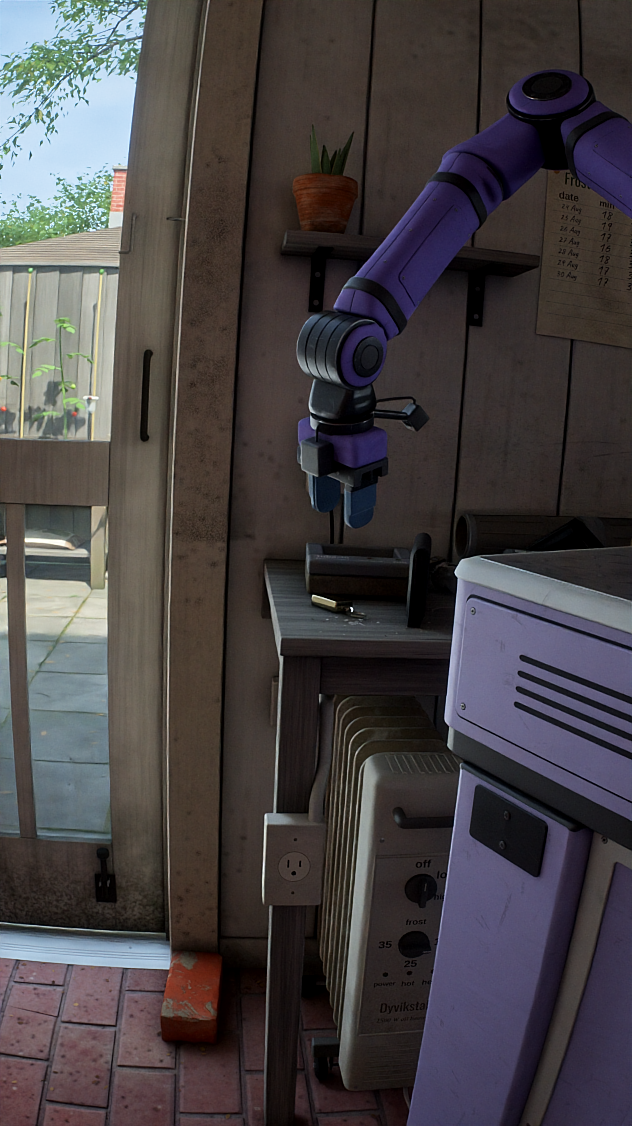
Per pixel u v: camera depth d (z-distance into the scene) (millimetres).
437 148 1281
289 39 1217
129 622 1456
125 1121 1065
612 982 519
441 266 909
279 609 1047
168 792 1402
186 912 1450
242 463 1340
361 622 1010
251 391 1321
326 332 858
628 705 480
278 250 1284
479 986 604
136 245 1339
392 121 1264
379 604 1105
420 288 898
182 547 1328
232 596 1378
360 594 1124
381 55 1240
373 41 1237
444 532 1402
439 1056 648
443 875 1035
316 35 1221
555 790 541
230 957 1501
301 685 958
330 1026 1355
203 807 1414
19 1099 1064
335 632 959
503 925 581
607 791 498
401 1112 1141
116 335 1363
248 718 1420
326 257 1268
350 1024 1080
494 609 577
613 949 520
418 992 1069
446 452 1377
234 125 1214
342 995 1170
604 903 526
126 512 1420
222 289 1261
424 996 1072
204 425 1297
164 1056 1237
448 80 1260
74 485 1401
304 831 960
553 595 533
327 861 1364
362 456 903
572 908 543
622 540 1268
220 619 1357
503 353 1358
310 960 1426
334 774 1335
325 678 968
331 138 1259
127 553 1433
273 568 1293
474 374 1358
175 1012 1281
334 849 1312
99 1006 1345
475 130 1282
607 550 689
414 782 1007
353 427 901
